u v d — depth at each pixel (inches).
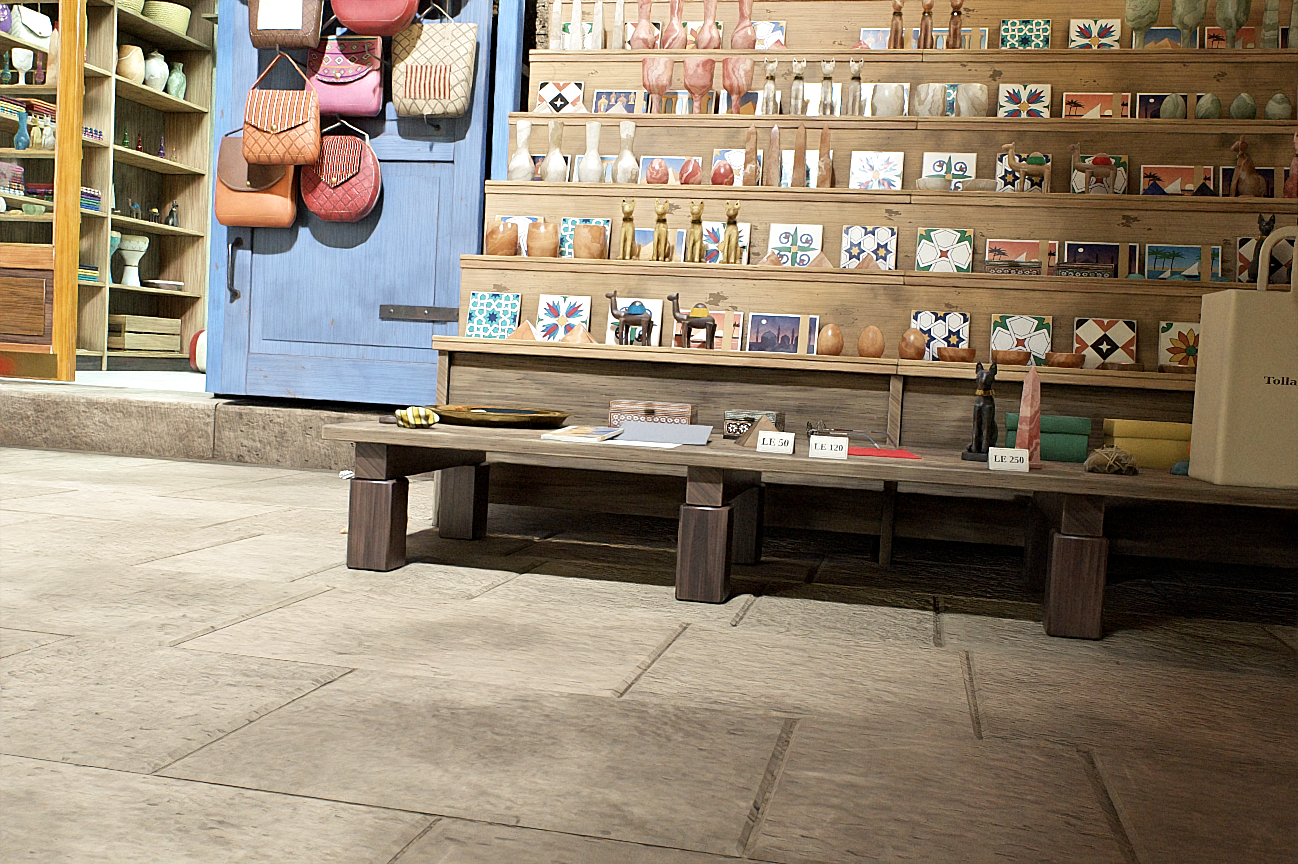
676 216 111.82
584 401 104.23
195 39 283.48
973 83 115.96
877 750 50.05
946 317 101.22
